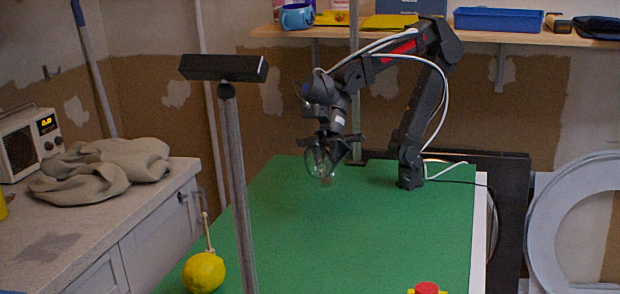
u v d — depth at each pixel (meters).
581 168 2.113
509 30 1.704
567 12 1.898
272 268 1.216
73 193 1.491
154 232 1.642
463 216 1.421
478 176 1.649
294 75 2.162
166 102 2.299
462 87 2.082
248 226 0.927
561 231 2.289
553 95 2.040
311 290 1.143
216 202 2.489
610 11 1.872
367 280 1.174
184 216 1.808
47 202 1.531
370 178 1.631
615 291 2.245
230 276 1.190
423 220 1.403
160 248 1.682
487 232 2.157
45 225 1.411
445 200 1.501
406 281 1.169
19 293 1.123
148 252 1.619
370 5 1.995
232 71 0.783
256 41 2.122
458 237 1.328
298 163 1.737
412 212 1.441
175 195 1.726
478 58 2.023
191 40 2.158
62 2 1.949
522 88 2.047
